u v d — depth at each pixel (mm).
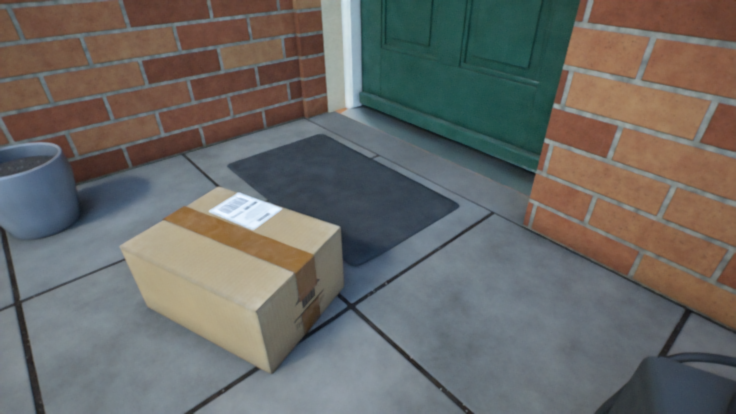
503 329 708
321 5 1372
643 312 740
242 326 593
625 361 654
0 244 901
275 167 1198
